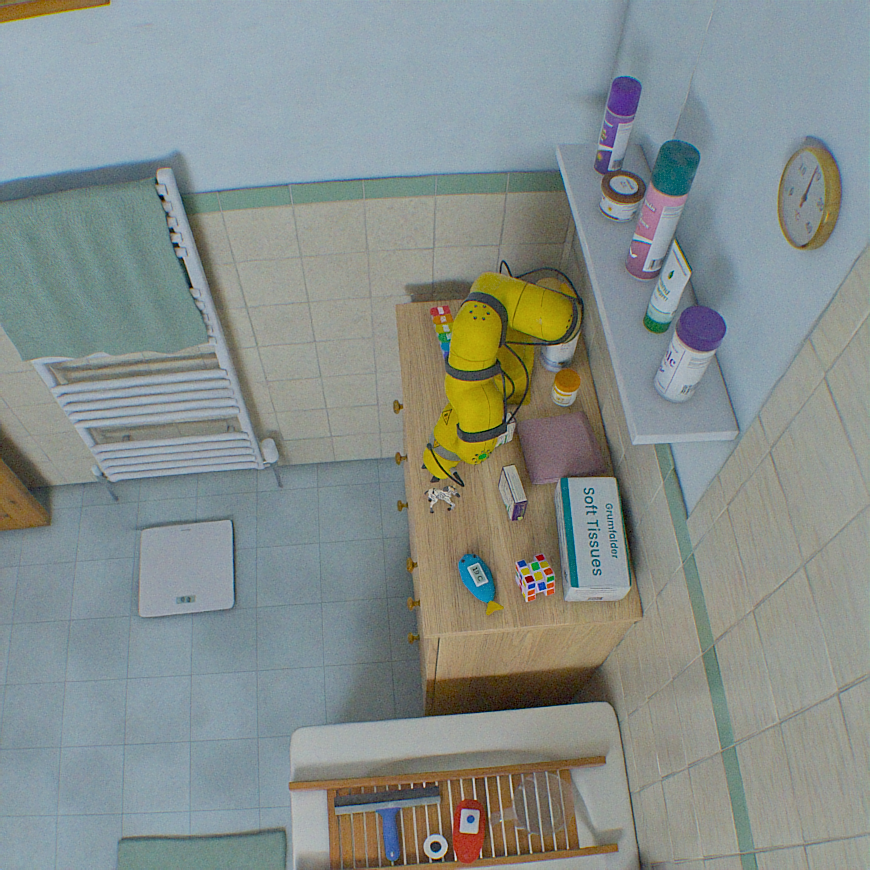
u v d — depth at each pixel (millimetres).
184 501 2504
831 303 741
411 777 1588
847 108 670
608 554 1425
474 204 1613
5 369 1958
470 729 1658
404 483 2525
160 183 1386
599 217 1167
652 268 1088
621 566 1415
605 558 1422
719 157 964
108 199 1378
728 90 906
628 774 1612
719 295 1024
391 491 2513
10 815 2098
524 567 1429
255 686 2258
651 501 1369
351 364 2097
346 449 2494
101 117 1331
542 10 1213
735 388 1009
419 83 1339
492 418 1291
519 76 1336
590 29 1249
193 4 1154
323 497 2506
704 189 1025
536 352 1700
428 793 1585
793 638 886
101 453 2223
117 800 2121
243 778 2150
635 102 1074
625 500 1521
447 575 1487
